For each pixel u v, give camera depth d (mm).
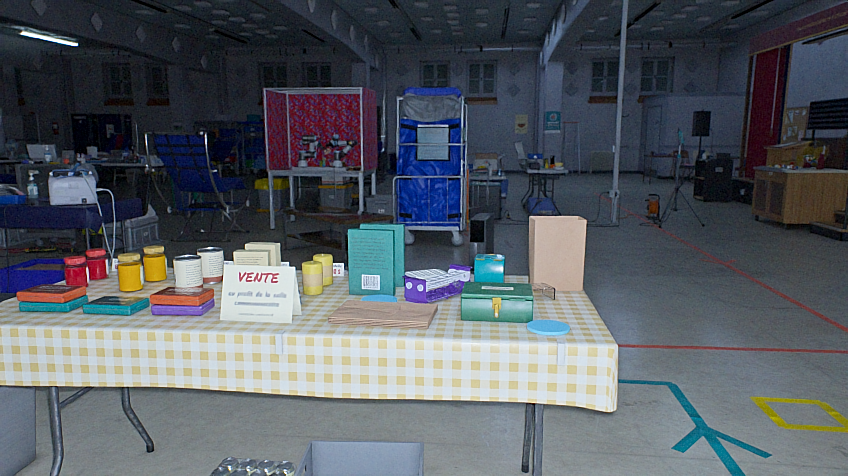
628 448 2518
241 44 20370
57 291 1828
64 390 3103
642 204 11260
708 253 6627
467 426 2700
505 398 1577
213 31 16897
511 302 1706
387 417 2785
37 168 6791
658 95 17969
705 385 3151
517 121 20280
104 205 4665
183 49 18317
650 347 3702
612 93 20084
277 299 1725
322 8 12911
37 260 4998
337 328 1665
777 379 3236
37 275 4598
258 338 1626
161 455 2470
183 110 18402
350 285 2013
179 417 2797
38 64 20104
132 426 2716
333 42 14918
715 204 11234
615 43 19576
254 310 1732
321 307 1867
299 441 2572
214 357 1646
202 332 1643
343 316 1707
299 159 8126
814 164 8497
